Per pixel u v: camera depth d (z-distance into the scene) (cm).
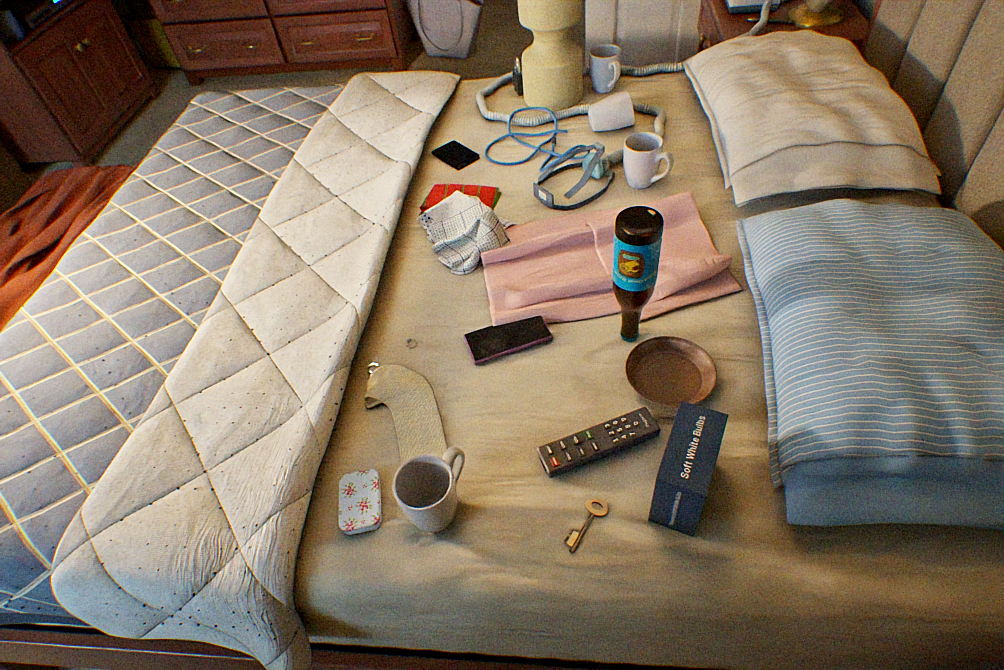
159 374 112.6
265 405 103.2
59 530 93.3
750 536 83.4
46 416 108.6
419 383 105.9
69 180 194.0
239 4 310.7
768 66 140.5
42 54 266.4
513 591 83.1
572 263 122.6
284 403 103.1
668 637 86.0
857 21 180.4
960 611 75.8
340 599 87.1
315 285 122.4
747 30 183.8
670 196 126.5
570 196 133.2
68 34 279.9
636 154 129.6
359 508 89.9
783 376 89.5
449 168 150.4
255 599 84.3
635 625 83.3
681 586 80.4
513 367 106.9
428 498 91.3
